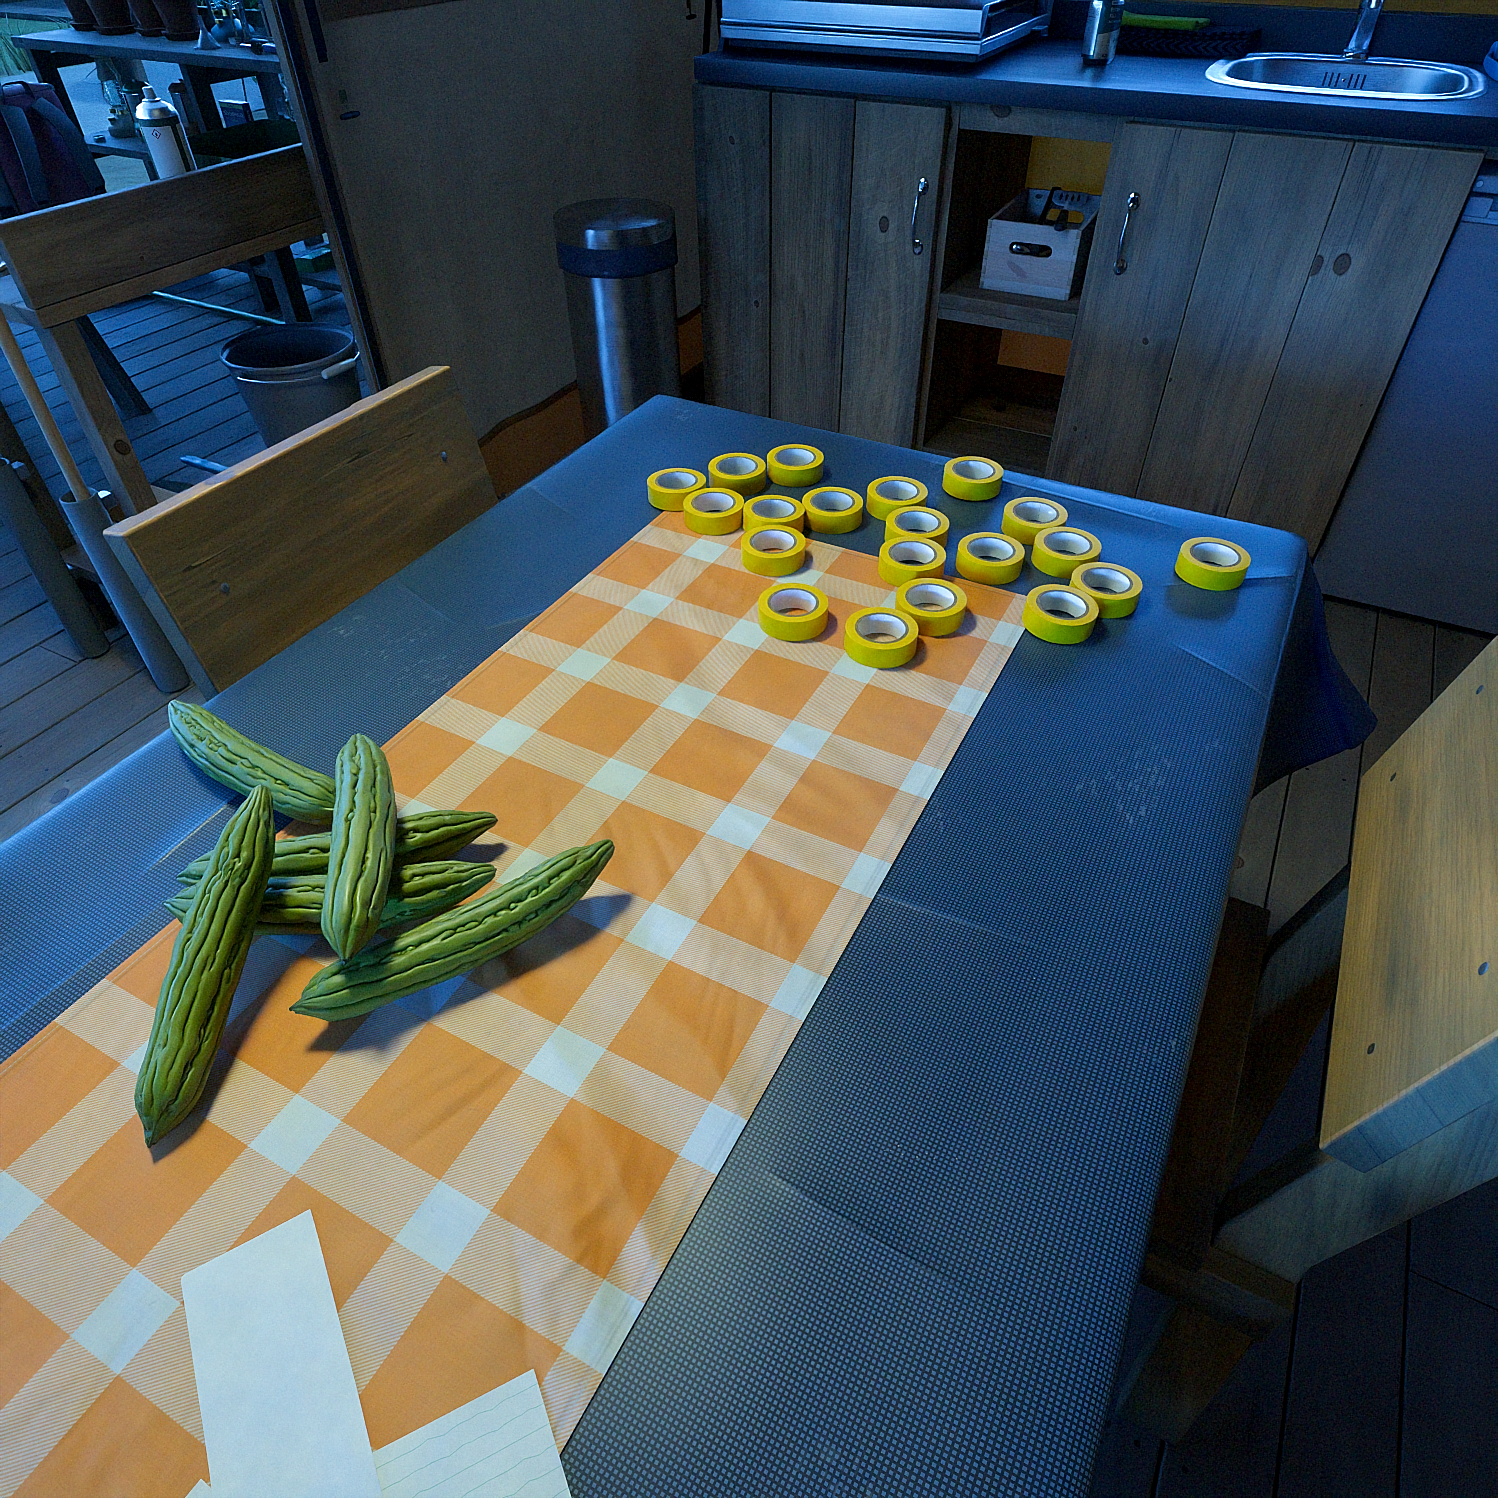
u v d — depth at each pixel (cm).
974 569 88.1
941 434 248.8
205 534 82.1
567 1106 52.0
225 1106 52.1
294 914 58.0
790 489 101.9
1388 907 69.4
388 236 194.0
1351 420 193.8
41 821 67.4
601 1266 46.1
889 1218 47.7
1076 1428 41.1
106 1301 45.2
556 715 75.5
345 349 214.5
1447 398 186.3
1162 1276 81.1
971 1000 56.7
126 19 342.2
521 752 72.4
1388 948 66.4
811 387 245.0
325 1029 55.5
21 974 58.5
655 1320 44.5
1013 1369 42.7
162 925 61.1
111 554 179.6
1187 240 188.7
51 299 154.5
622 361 233.8
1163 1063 53.3
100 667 207.5
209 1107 52.1
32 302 152.3
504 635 83.4
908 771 70.6
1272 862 167.9
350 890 53.7
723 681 78.4
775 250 228.3
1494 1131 58.5
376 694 77.7
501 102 208.6
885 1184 48.9
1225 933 98.1
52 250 152.5
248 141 205.2
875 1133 50.9
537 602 87.0
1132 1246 46.4
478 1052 54.4
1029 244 214.4
